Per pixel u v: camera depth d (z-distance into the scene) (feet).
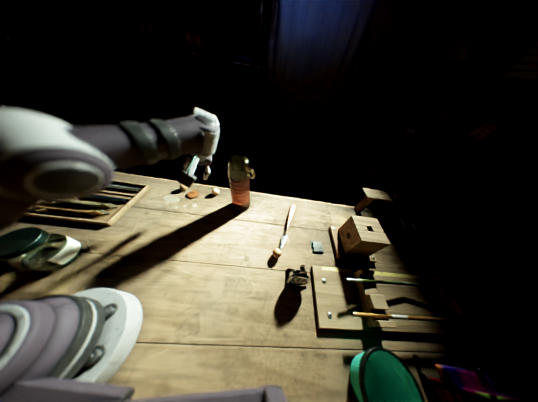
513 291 1.554
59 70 3.845
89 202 1.349
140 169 5.802
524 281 1.660
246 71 5.174
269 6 4.105
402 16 4.146
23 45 3.503
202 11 4.202
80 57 4.493
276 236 1.502
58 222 1.227
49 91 3.117
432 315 1.197
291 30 4.580
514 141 2.252
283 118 6.559
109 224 1.263
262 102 5.754
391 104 5.459
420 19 4.174
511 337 1.189
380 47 4.621
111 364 0.713
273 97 5.905
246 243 1.391
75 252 1.042
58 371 0.555
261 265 1.273
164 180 1.769
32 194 0.336
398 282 1.235
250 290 1.127
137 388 0.743
